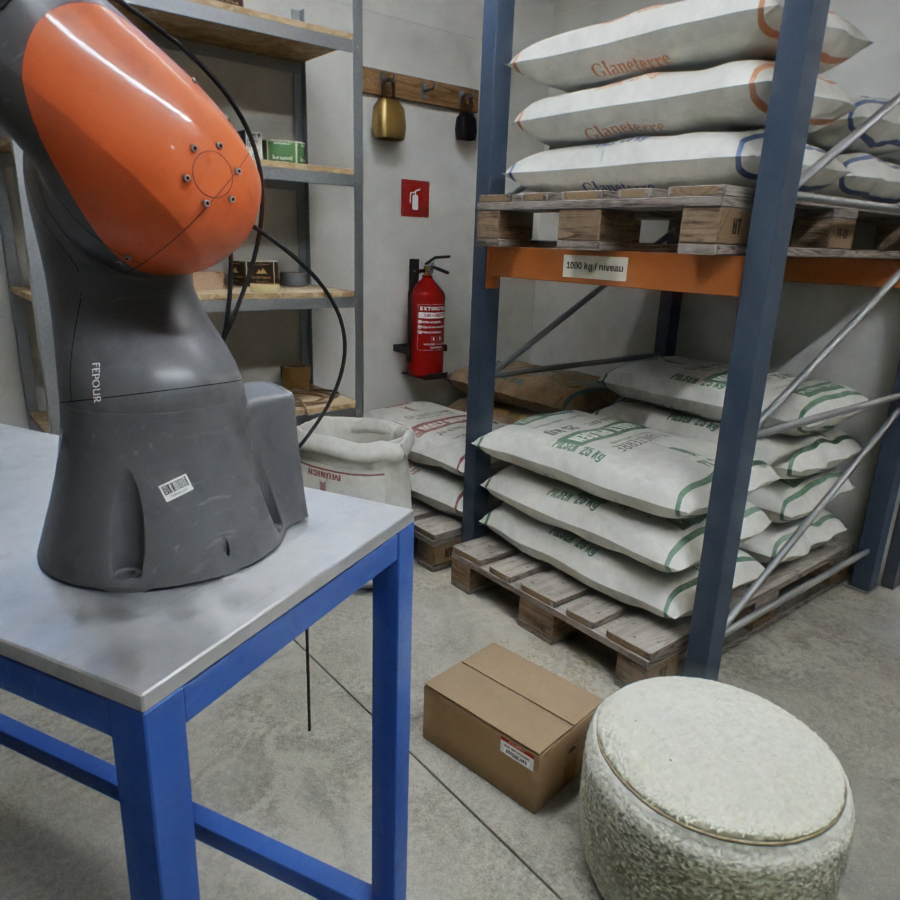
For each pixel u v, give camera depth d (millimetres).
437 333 3045
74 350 637
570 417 2334
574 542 2116
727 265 1592
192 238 582
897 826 1457
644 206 1645
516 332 3590
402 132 2786
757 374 1589
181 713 536
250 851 1100
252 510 704
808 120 1462
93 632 572
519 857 1351
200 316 709
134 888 563
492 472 2707
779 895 1079
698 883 1094
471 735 1541
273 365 2795
